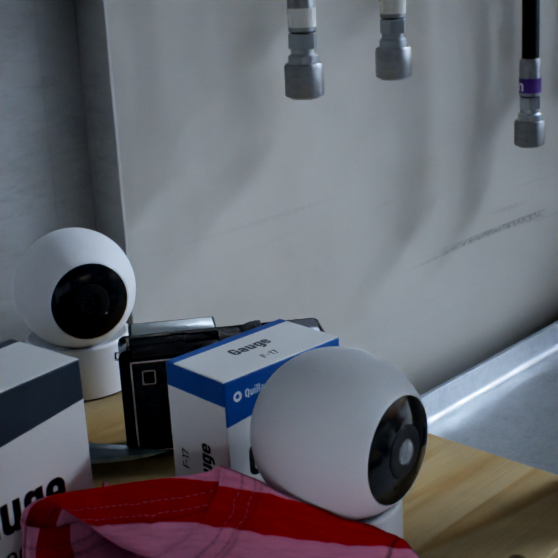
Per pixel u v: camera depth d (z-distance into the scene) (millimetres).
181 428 569
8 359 521
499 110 1254
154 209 911
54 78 808
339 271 1099
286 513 499
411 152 1149
